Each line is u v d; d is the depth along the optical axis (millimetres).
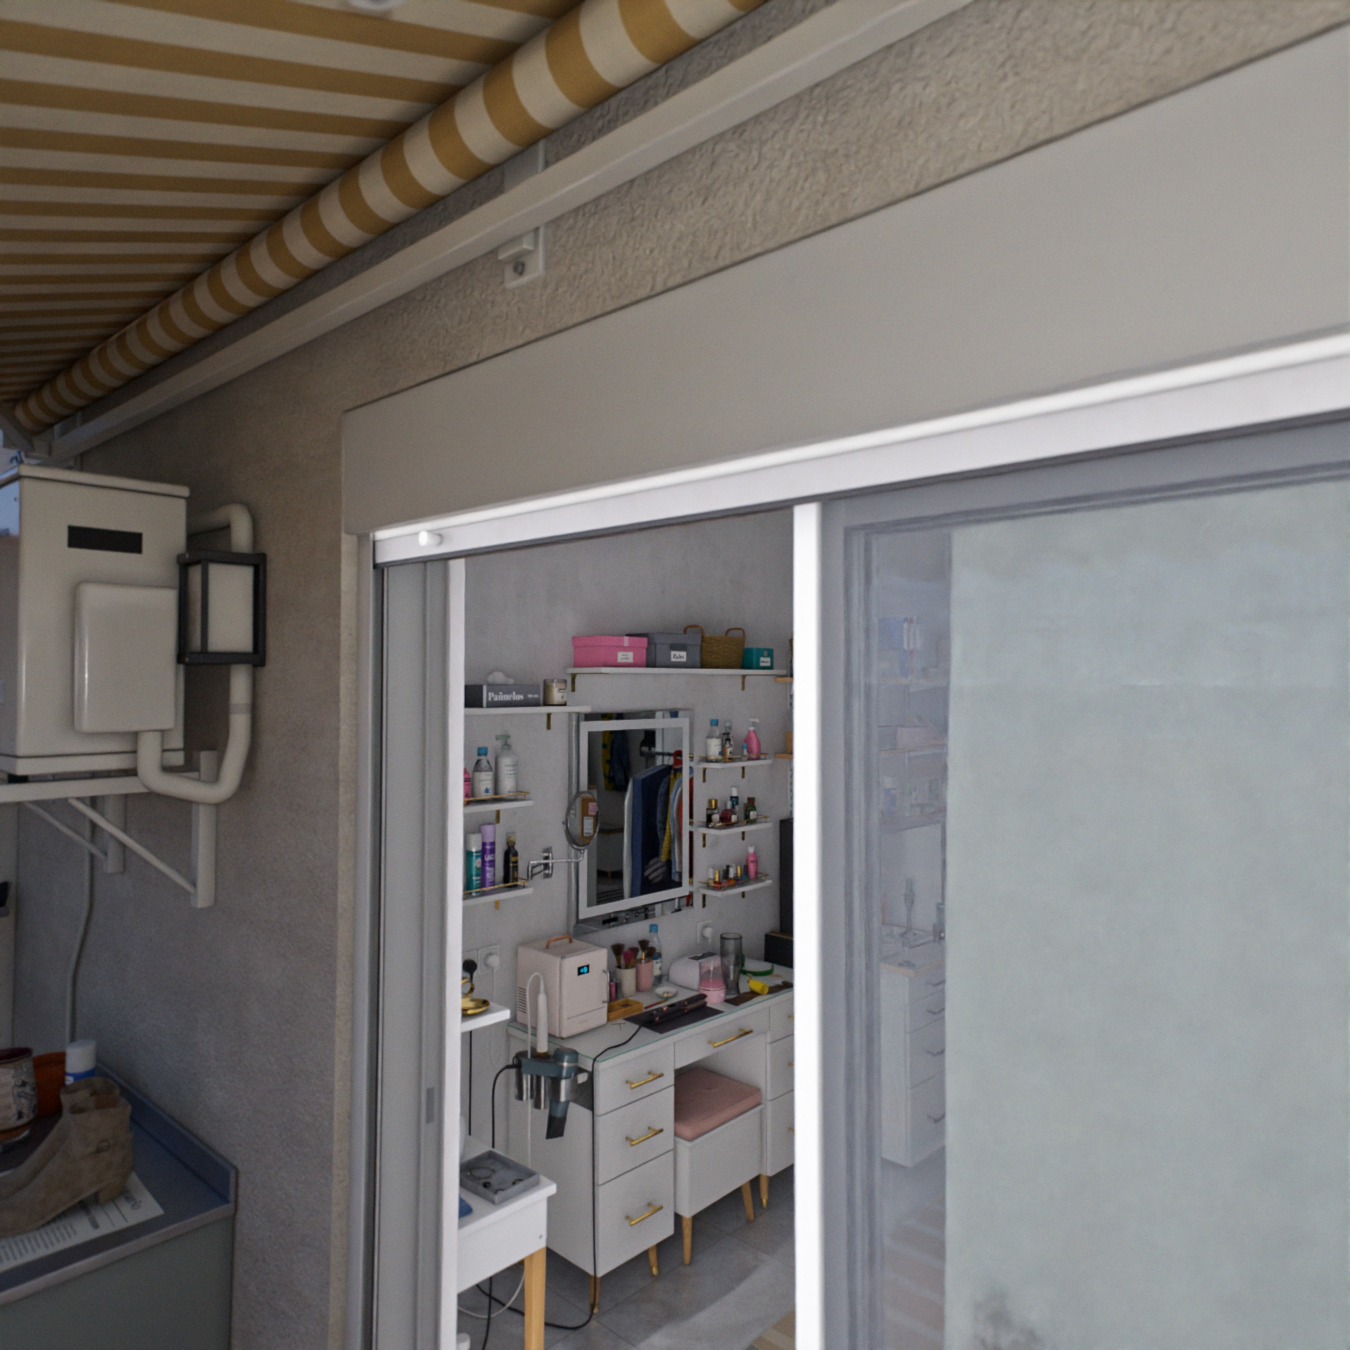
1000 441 922
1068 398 881
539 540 1401
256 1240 1885
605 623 3608
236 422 2019
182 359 2220
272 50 1070
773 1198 3638
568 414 1303
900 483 998
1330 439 790
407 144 1331
